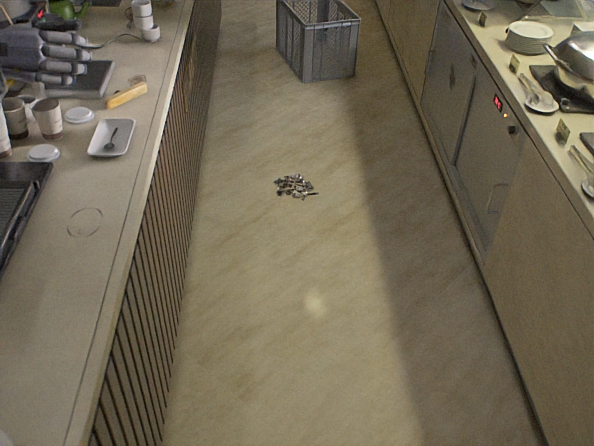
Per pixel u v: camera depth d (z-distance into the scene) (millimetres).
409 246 2817
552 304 1930
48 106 1749
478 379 2261
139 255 1559
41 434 1052
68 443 1041
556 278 1902
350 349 2344
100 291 1314
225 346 2329
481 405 2175
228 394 2166
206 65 3343
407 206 3048
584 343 1736
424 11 3476
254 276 2625
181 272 2314
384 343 2373
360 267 2696
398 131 3598
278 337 2374
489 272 2478
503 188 2404
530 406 2181
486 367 2305
